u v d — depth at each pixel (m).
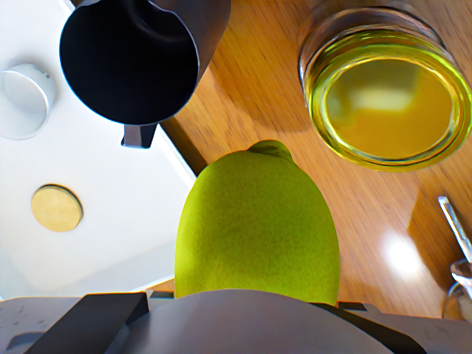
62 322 0.079
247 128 0.362
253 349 0.064
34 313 0.166
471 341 0.147
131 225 0.412
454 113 0.227
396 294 0.378
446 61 0.219
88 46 0.286
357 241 0.372
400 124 0.234
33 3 0.364
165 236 0.408
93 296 0.092
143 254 0.417
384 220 0.361
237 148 0.370
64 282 0.449
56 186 0.414
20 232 0.443
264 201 0.204
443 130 0.231
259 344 0.066
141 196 0.400
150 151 0.384
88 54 0.283
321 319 0.081
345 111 0.238
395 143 0.238
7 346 0.141
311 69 0.249
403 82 0.227
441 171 0.339
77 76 0.261
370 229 0.366
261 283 0.191
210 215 0.208
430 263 0.363
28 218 0.435
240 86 0.352
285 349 0.065
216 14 0.270
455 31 0.307
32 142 0.407
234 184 0.212
